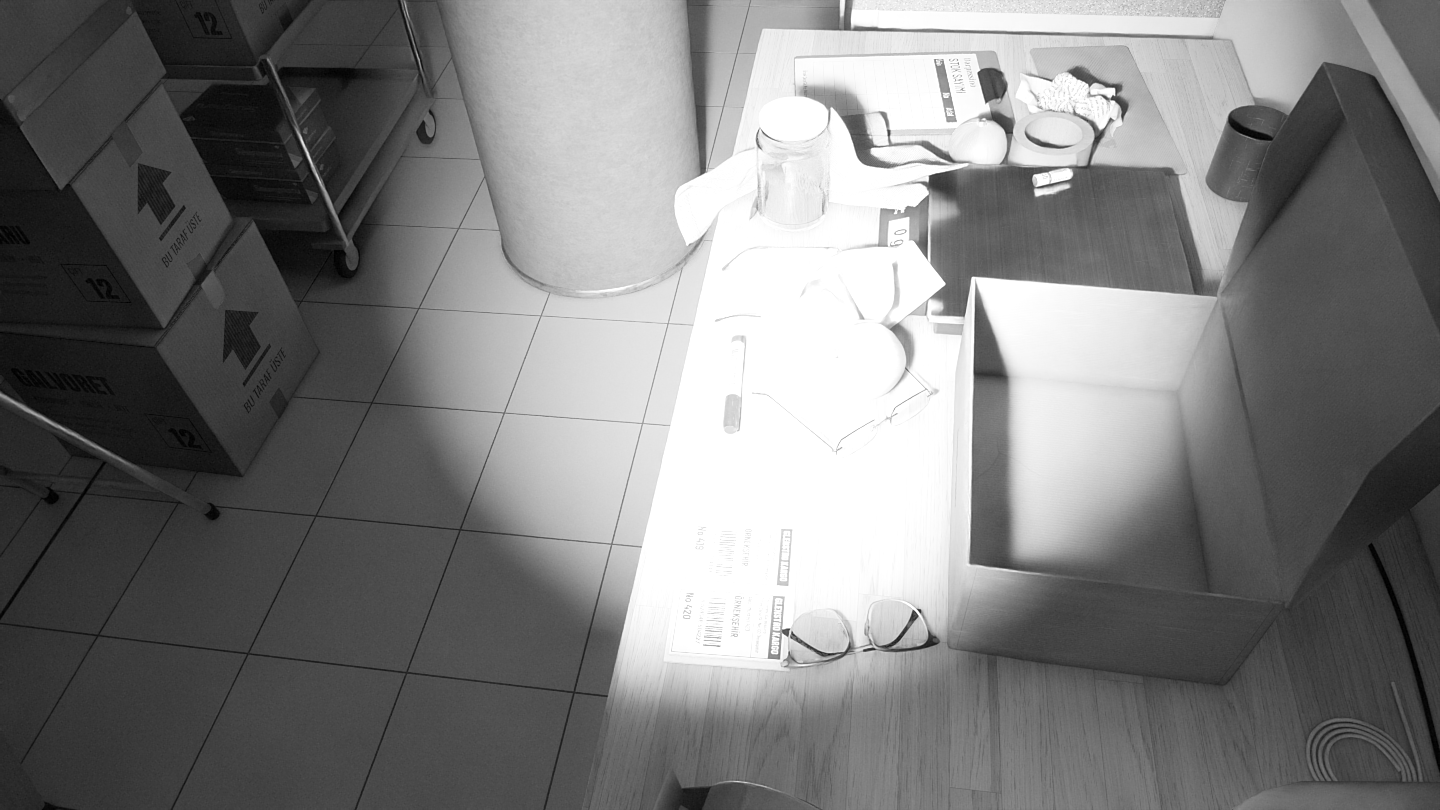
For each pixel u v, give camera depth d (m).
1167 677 0.861
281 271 2.697
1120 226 1.202
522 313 2.530
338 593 2.005
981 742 0.837
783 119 1.203
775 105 1.224
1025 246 1.187
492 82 2.143
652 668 0.899
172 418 2.090
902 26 1.716
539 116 2.166
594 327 2.480
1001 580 0.794
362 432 2.291
